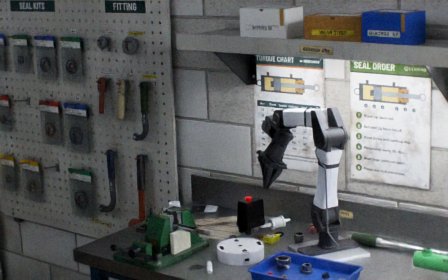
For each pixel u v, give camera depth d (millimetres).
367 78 2895
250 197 2981
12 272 4337
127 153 3594
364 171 2976
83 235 3941
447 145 2772
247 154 3276
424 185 2846
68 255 4036
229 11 3190
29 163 3966
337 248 2784
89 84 3649
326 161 2707
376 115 2903
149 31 3386
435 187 2829
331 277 2597
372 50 2564
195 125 3402
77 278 4031
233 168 3330
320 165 2736
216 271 2695
